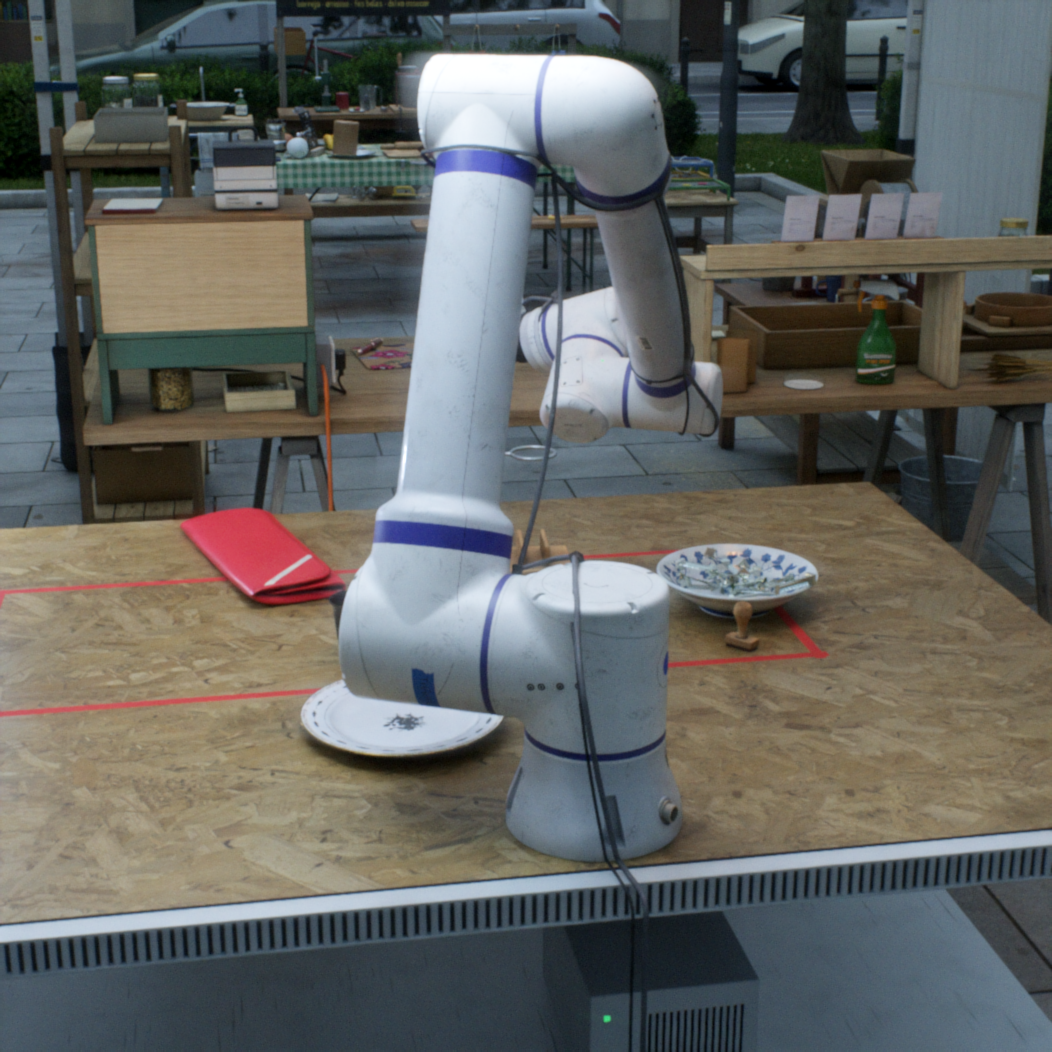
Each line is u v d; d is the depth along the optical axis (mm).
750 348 3673
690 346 2252
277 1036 2530
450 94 1941
